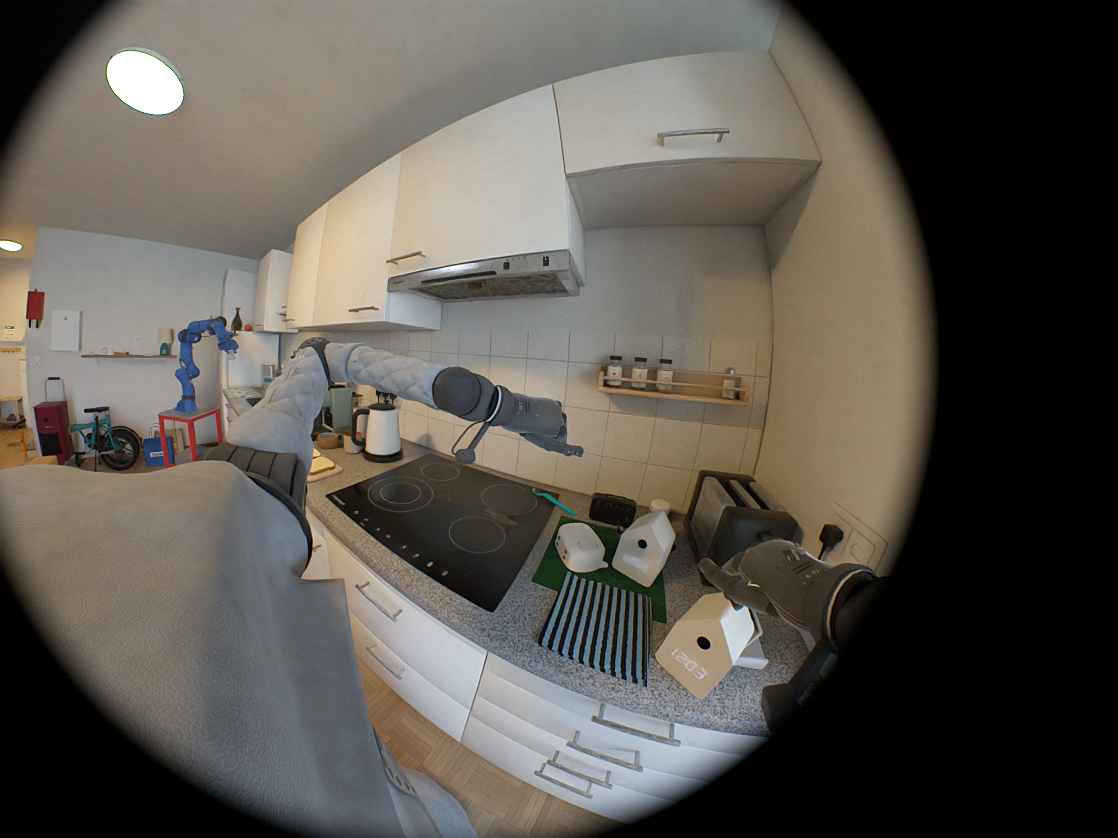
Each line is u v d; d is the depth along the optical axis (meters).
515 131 0.557
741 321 0.477
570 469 0.785
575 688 0.196
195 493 0.082
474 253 0.645
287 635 0.076
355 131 0.964
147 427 1.788
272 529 0.128
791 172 0.210
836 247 0.168
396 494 0.736
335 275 1.076
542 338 0.854
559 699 0.233
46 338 0.873
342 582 0.128
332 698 0.055
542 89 0.497
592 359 0.753
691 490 0.544
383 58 0.587
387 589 0.496
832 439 0.184
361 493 0.718
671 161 0.351
